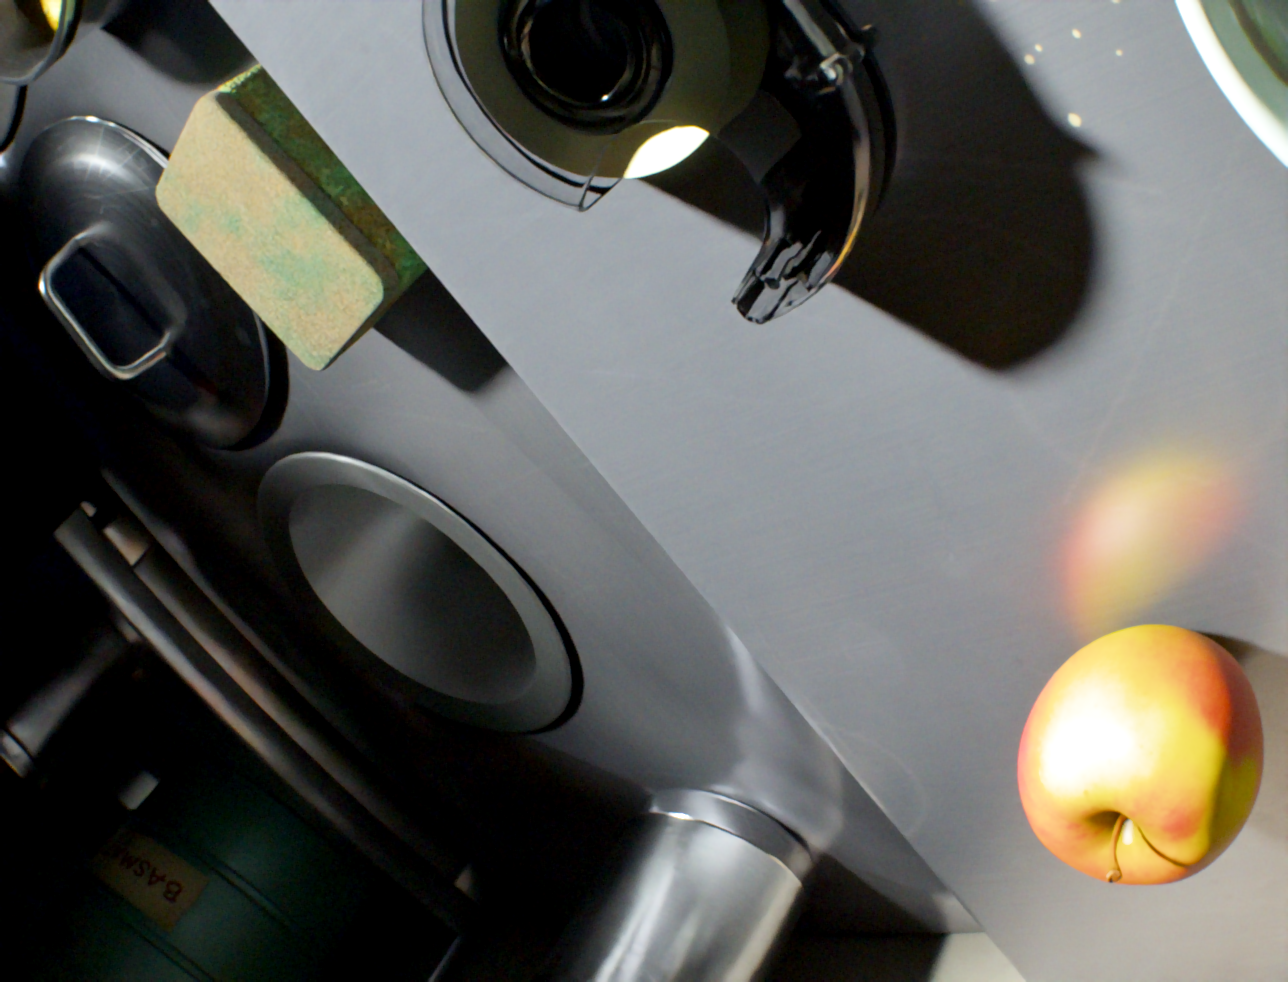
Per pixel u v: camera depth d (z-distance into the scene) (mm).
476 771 600
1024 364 203
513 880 700
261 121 306
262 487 492
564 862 634
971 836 317
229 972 659
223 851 703
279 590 567
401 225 257
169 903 662
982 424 217
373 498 573
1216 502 199
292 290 339
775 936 460
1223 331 174
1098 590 230
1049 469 216
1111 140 163
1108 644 214
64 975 599
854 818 452
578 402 270
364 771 757
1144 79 152
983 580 245
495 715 534
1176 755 186
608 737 500
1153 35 145
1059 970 351
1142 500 208
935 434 225
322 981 750
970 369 210
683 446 263
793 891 473
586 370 261
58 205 413
